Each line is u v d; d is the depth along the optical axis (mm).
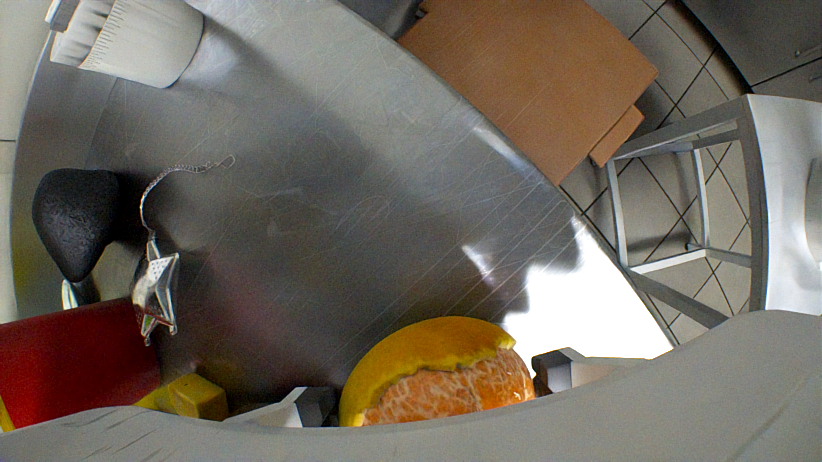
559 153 396
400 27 522
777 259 231
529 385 91
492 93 404
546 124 395
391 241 136
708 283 867
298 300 148
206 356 168
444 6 399
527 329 129
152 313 134
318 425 86
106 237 147
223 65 144
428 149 129
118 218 178
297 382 154
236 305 156
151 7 97
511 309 130
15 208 112
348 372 147
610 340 122
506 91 400
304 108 137
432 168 129
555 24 372
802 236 213
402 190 133
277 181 143
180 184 157
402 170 132
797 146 201
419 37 412
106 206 145
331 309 145
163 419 50
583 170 933
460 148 126
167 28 115
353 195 137
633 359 70
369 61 129
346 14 128
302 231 143
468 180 127
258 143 143
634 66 356
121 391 137
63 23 51
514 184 124
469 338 88
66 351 99
